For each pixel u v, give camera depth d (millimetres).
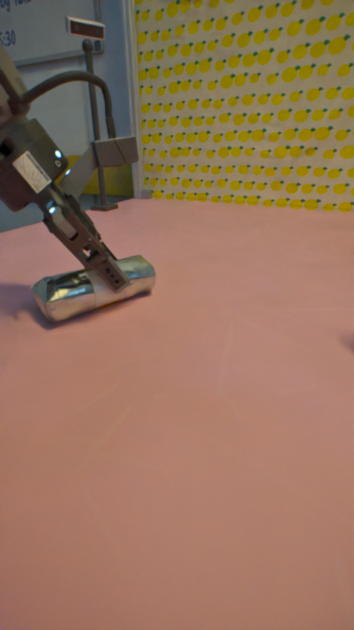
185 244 599
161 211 898
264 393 241
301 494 171
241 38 818
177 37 888
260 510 164
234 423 216
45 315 348
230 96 880
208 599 133
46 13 1174
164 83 952
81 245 293
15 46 1288
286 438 204
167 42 905
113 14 1078
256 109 862
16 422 219
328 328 323
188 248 576
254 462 189
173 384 252
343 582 138
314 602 132
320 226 714
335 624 127
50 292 316
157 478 181
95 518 162
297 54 776
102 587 137
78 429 213
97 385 252
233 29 819
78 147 1349
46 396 242
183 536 154
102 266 329
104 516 163
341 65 746
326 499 169
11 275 473
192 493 173
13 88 239
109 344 304
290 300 382
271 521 160
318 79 775
